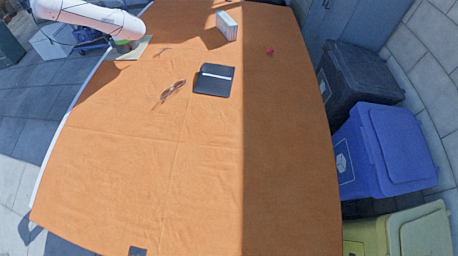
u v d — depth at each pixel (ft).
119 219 1.602
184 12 3.902
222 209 1.783
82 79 6.220
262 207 1.817
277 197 1.882
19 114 5.038
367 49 3.383
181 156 2.057
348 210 4.310
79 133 2.075
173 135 2.189
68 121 2.154
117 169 1.892
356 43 3.657
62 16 1.308
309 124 2.413
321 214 1.788
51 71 6.474
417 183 1.768
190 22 3.628
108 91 2.491
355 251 2.008
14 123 4.778
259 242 1.621
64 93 5.783
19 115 5.012
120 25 2.003
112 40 2.828
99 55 7.061
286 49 3.292
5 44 5.570
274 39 3.447
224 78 2.593
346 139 2.740
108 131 2.137
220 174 1.982
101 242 1.433
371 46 3.641
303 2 8.537
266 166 2.065
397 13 2.679
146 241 1.526
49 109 5.321
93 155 1.941
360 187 2.235
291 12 4.316
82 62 6.800
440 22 1.817
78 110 2.269
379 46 3.585
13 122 4.795
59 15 1.269
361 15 2.978
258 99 2.573
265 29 3.639
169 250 1.509
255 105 2.513
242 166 2.048
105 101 2.388
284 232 1.682
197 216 1.724
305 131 2.349
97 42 6.612
